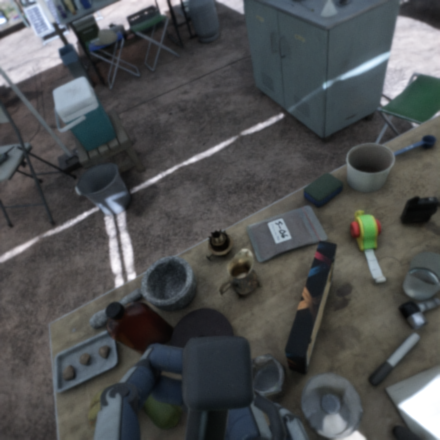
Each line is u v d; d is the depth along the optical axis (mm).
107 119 2124
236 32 3531
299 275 741
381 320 640
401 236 739
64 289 1902
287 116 2396
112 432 139
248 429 132
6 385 1614
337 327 652
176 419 585
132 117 2937
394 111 1505
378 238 750
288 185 1977
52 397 1520
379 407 555
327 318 668
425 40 2577
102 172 2184
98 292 1829
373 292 677
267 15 1917
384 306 655
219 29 3694
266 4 1857
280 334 671
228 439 156
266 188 2005
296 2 1738
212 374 77
